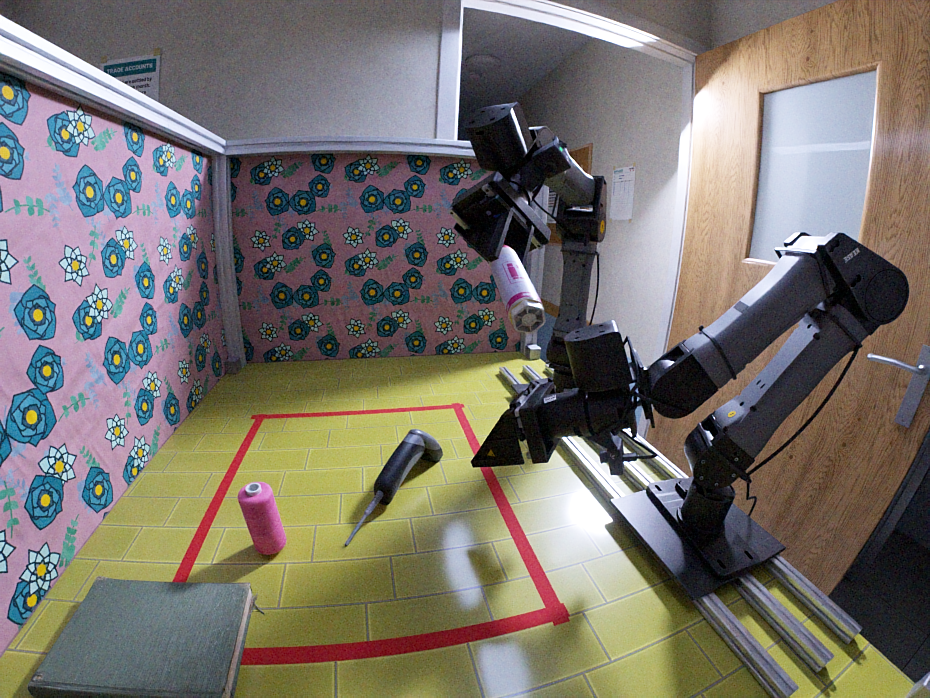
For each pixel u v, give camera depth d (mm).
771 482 984
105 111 360
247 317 949
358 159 897
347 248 967
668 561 375
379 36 881
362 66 903
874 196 636
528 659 292
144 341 528
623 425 395
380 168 920
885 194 608
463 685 266
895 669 206
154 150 511
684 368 362
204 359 778
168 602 275
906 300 245
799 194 855
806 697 211
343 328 1035
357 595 354
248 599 314
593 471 566
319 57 863
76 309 359
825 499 796
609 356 377
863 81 596
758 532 401
